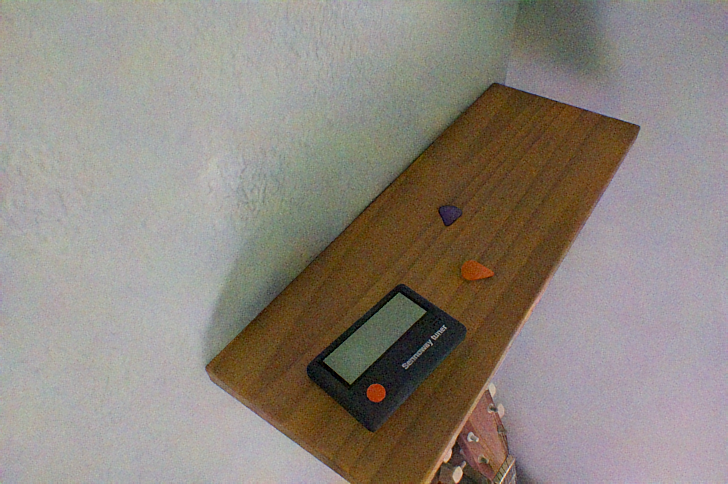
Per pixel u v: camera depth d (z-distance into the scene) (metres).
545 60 0.612
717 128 0.549
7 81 0.197
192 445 0.405
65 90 0.216
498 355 0.371
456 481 0.674
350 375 0.345
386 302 0.385
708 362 0.744
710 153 0.568
